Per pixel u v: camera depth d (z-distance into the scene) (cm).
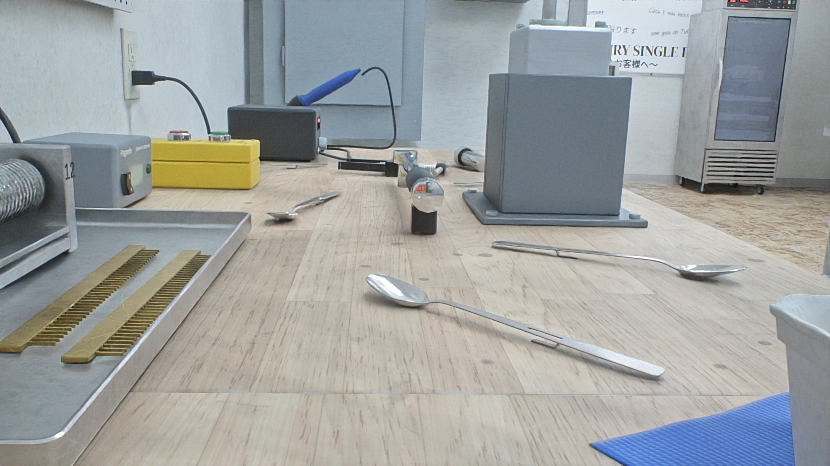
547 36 72.5
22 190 47.5
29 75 85.4
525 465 26.9
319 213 75.4
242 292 47.2
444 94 242.3
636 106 780.8
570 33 72.6
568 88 71.9
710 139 711.2
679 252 62.7
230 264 54.0
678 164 777.7
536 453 27.8
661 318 44.6
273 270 52.7
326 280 50.6
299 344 38.3
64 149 51.1
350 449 27.7
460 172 113.2
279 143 118.7
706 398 33.3
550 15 75.8
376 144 244.6
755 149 715.8
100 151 69.1
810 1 767.6
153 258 52.4
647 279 53.6
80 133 78.5
